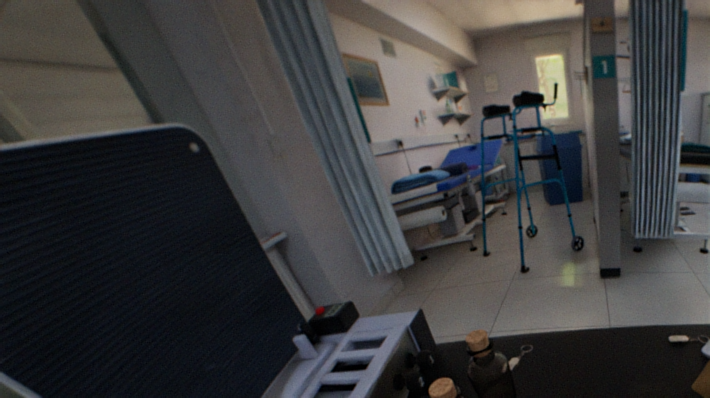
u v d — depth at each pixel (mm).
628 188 2944
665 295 1522
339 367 410
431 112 2401
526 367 444
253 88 636
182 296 181
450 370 458
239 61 539
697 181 3708
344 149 1012
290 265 1222
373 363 340
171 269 165
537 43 2647
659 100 946
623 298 1529
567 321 1424
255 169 821
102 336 114
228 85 548
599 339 472
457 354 485
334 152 1014
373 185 1143
